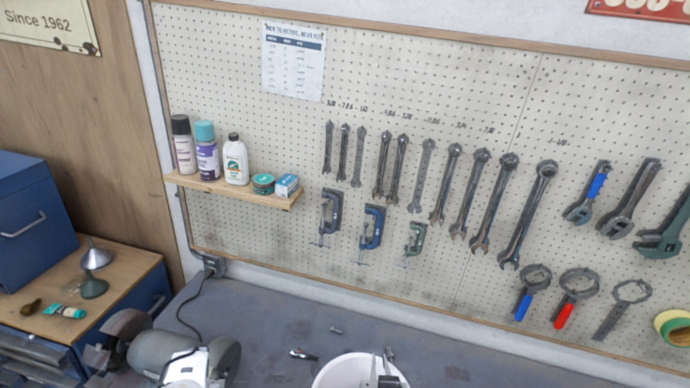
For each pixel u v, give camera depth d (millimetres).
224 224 1383
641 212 956
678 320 1038
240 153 1096
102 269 1451
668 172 890
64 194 1568
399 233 1193
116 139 1329
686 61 768
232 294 1480
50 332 1193
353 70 964
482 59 871
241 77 1058
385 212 1165
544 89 869
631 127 862
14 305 1269
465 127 963
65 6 1102
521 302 1173
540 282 1149
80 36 1141
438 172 1048
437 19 875
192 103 1146
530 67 853
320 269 1372
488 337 1359
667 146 862
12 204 1242
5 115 1416
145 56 1133
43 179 1333
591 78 833
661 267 1018
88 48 1156
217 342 1025
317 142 1101
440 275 1237
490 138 961
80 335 1204
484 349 1363
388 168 1083
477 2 837
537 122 910
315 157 1129
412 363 1285
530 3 812
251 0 965
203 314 1383
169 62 1094
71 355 1225
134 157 1351
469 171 1022
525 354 1354
